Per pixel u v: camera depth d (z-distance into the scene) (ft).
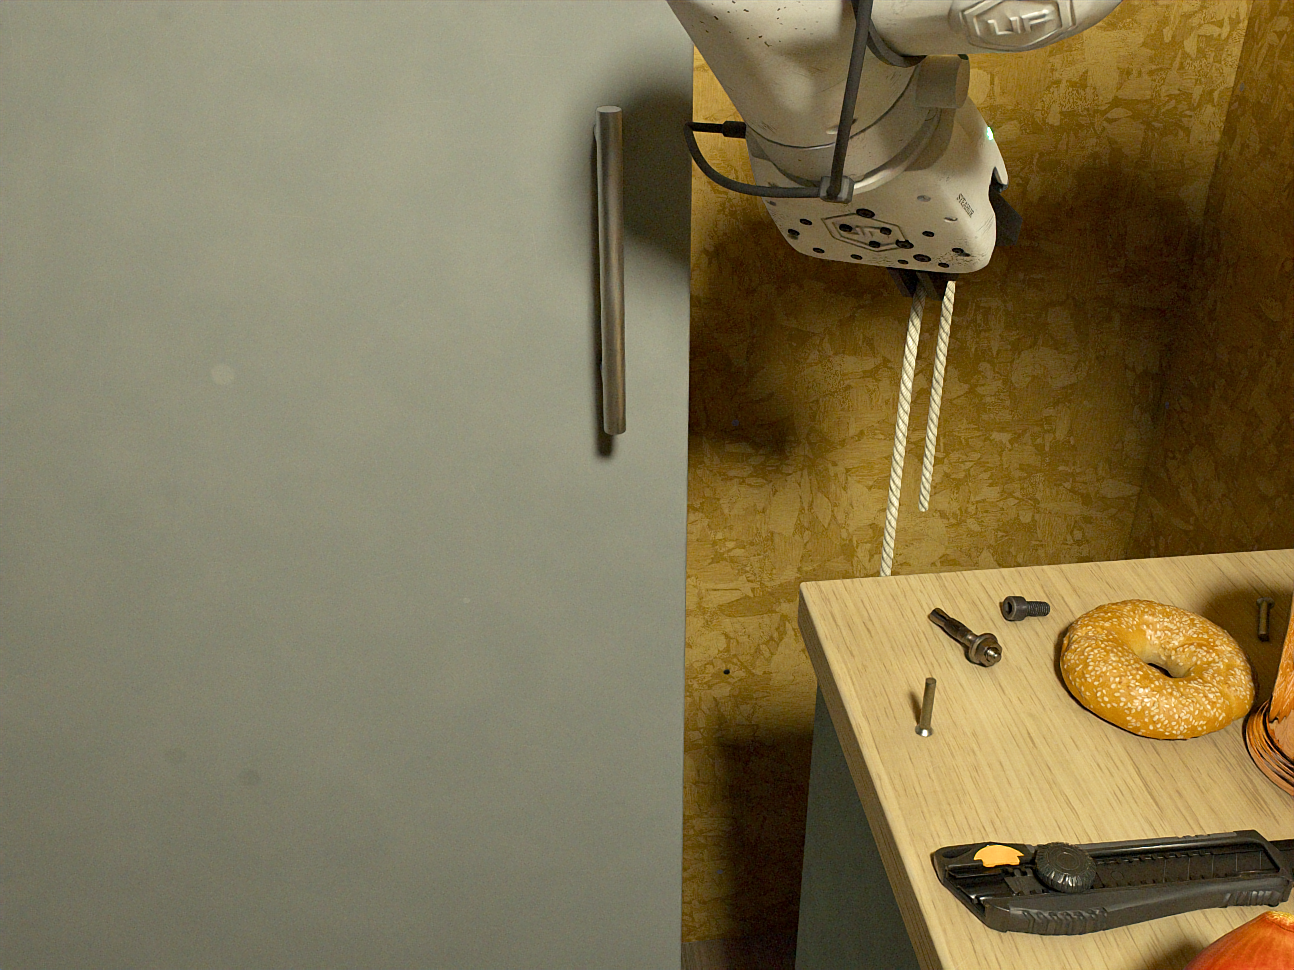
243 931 2.895
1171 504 4.081
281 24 1.942
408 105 2.023
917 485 4.169
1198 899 1.652
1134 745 1.944
